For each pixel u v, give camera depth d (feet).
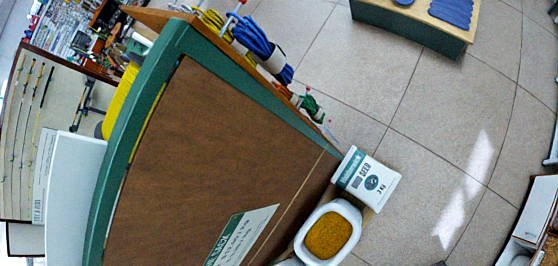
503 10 3.893
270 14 7.575
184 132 0.888
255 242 2.626
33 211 3.944
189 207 1.159
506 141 3.588
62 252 0.578
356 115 5.535
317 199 4.862
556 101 2.767
